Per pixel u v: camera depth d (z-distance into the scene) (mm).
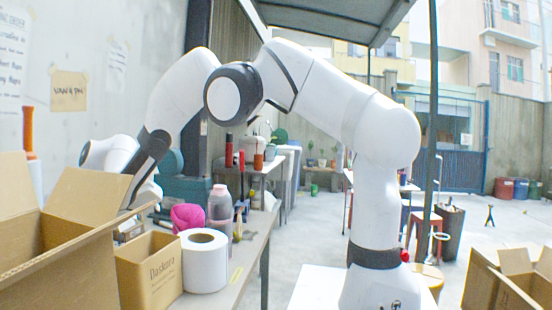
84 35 904
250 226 1239
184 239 725
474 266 1482
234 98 509
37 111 707
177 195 1227
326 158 6785
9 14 531
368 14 3395
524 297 851
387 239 546
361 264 558
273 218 1373
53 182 796
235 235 1050
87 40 926
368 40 4313
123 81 1202
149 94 1448
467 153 6237
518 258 1206
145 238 662
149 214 1223
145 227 1088
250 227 1226
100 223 435
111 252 422
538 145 5971
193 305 631
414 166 6449
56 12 736
